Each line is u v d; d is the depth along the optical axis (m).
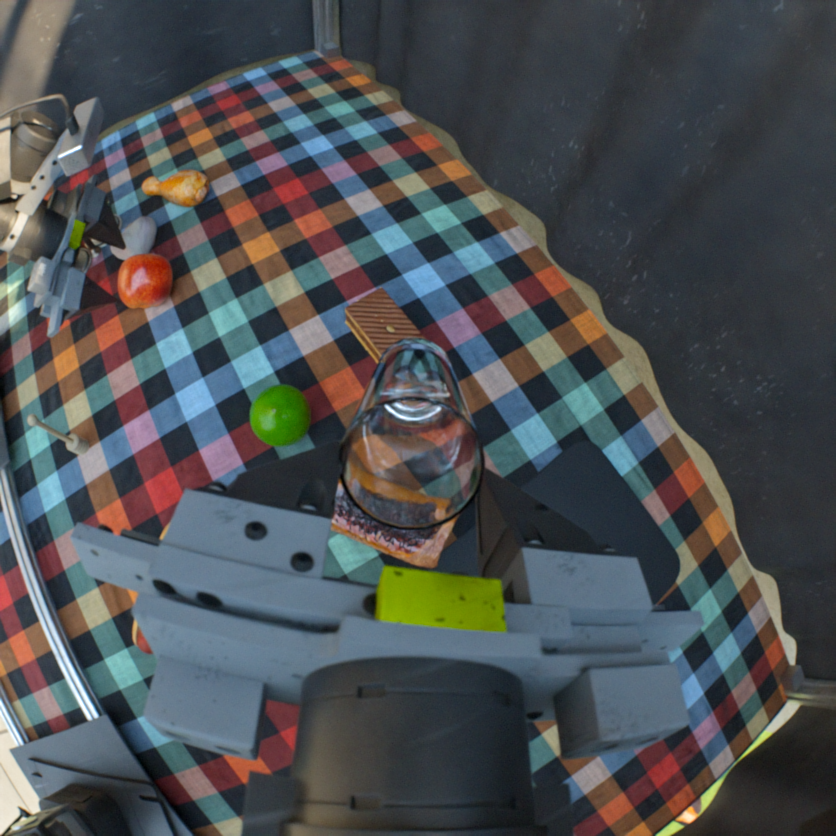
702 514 0.495
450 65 0.533
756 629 0.452
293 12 0.623
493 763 0.075
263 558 0.110
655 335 0.522
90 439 0.468
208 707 0.095
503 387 0.524
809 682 0.388
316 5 0.608
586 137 0.440
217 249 0.556
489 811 0.065
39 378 0.484
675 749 0.402
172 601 0.093
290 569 0.109
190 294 0.533
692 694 0.425
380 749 0.074
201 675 0.101
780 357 0.339
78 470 0.455
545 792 0.083
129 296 0.467
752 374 0.381
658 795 0.380
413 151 0.633
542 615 0.113
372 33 0.639
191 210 0.575
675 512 0.494
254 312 0.531
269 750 0.385
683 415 0.510
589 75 0.371
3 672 0.360
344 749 0.076
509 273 0.573
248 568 0.105
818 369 0.303
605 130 0.395
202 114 0.648
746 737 0.402
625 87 0.338
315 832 0.060
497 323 0.549
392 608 0.096
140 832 0.296
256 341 0.520
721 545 0.485
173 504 0.456
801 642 0.433
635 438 0.518
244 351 0.515
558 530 0.151
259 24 0.625
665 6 0.233
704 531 0.489
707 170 0.325
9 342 0.495
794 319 0.309
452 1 0.428
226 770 0.371
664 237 0.415
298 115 0.650
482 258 0.577
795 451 0.376
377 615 0.099
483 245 0.584
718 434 0.479
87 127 0.261
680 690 0.095
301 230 0.572
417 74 0.586
